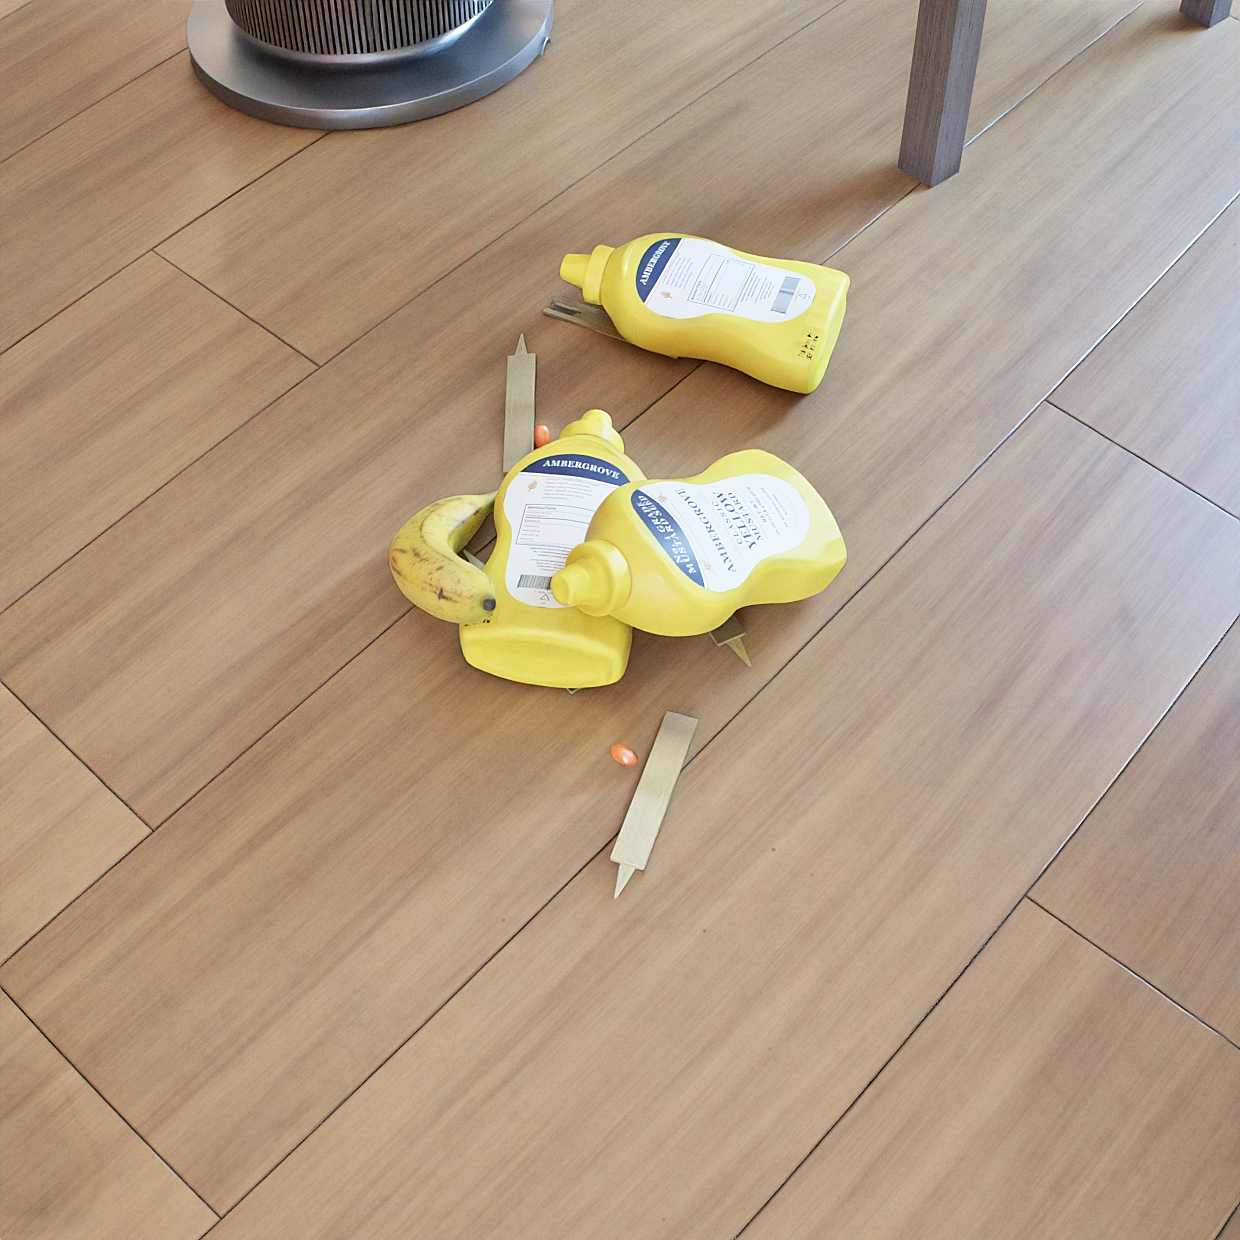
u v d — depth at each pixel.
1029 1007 0.835
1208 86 1.309
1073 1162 0.784
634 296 1.071
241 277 1.161
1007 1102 0.804
